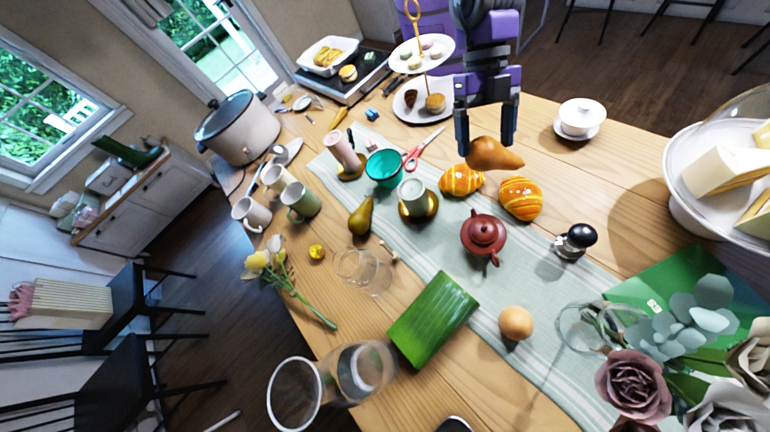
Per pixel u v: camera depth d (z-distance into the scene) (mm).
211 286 1702
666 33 1507
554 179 526
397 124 776
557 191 511
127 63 1645
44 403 944
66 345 1141
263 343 1358
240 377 1300
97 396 998
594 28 1744
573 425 333
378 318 504
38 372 1060
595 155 521
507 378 387
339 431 1033
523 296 438
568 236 396
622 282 396
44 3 1264
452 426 376
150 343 1607
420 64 622
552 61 1709
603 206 466
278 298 1473
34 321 999
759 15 1282
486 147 375
